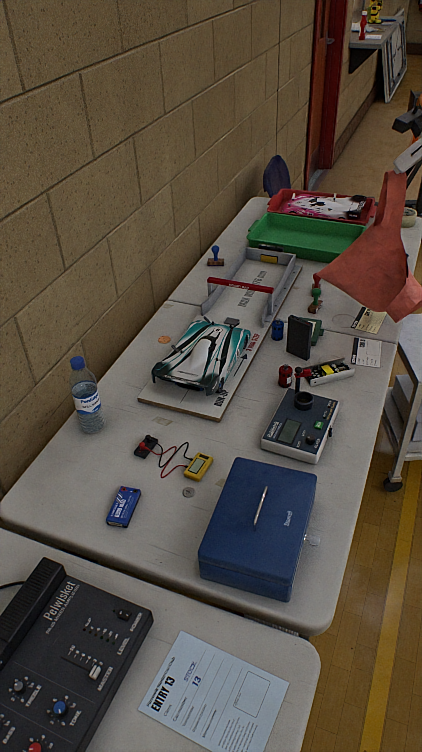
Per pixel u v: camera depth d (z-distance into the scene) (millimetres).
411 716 1520
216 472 1277
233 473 1159
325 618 1005
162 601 1041
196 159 2143
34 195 1310
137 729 875
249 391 1486
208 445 1342
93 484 1262
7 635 917
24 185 1270
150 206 1868
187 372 1441
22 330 1376
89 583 1074
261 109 2731
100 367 1783
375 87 6269
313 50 3392
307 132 3736
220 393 1458
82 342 1655
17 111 1196
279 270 1937
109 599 997
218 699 905
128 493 1217
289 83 3092
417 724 1504
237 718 882
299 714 883
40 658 919
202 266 2014
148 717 888
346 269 1551
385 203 1434
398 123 1252
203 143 2163
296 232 2187
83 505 1218
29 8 1159
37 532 1178
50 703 865
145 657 962
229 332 1586
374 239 1473
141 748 854
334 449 1318
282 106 3059
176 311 1794
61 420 1633
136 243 1832
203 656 959
